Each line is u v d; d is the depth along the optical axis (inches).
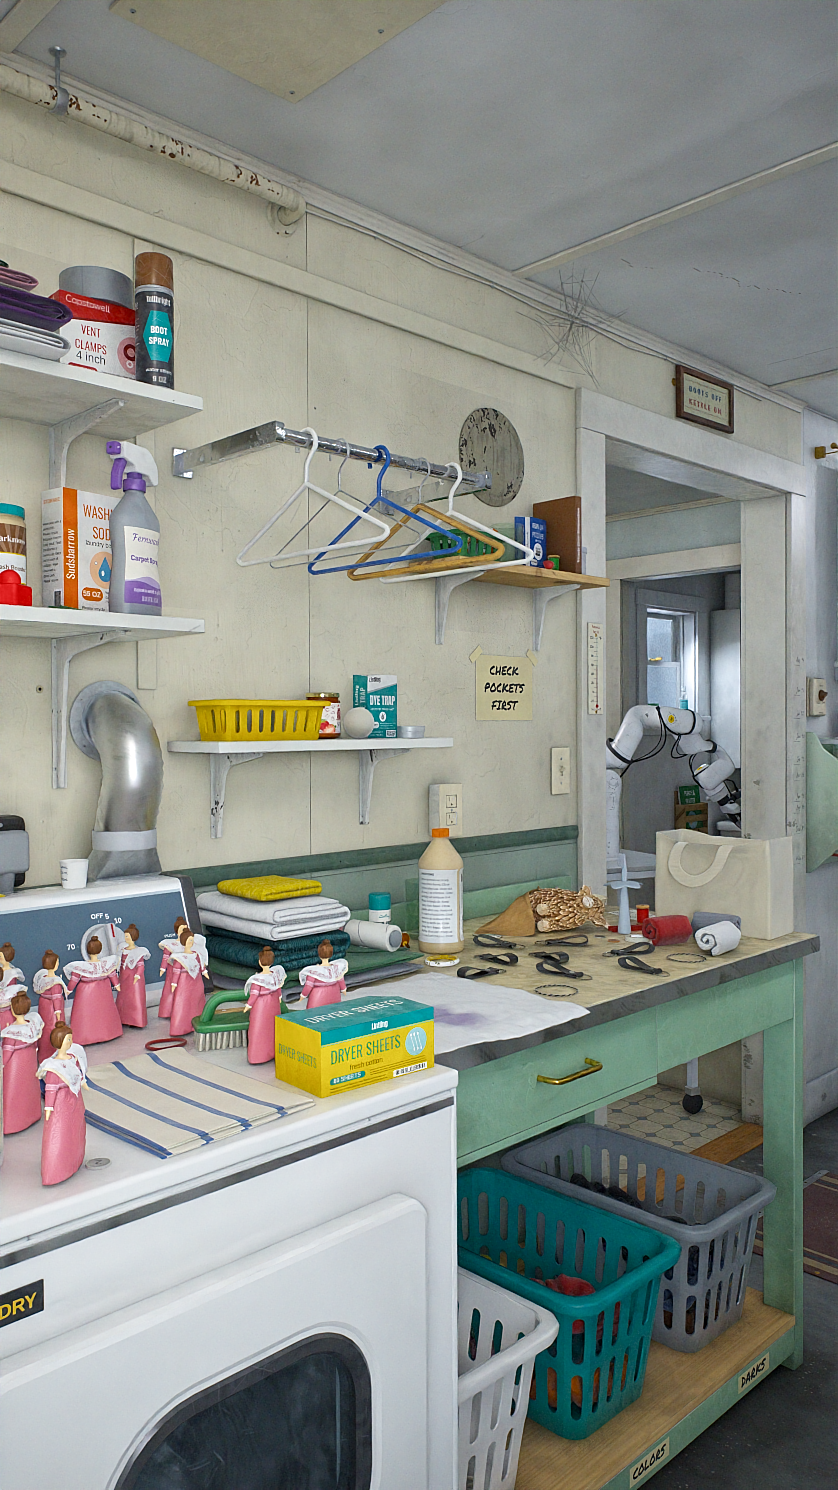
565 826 105.13
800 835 138.16
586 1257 82.52
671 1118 143.00
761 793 139.22
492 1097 61.20
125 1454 38.22
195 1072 50.78
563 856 105.09
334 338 84.41
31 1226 36.80
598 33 63.97
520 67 67.24
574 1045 66.50
